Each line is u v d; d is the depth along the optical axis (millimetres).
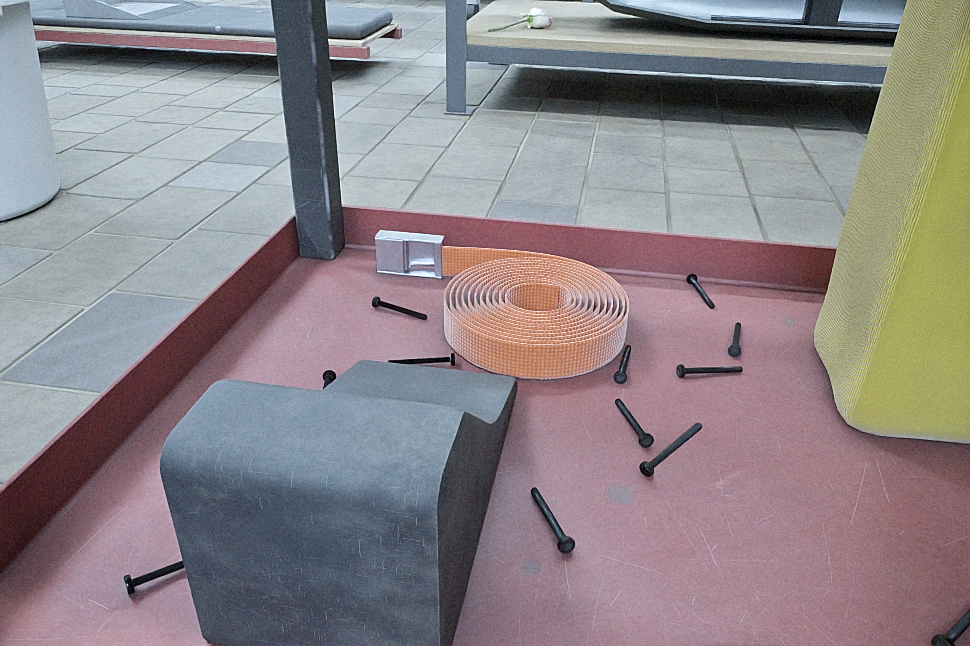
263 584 279
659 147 1349
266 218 1036
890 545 358
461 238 618
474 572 340
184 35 1743
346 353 495
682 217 1066
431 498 245
